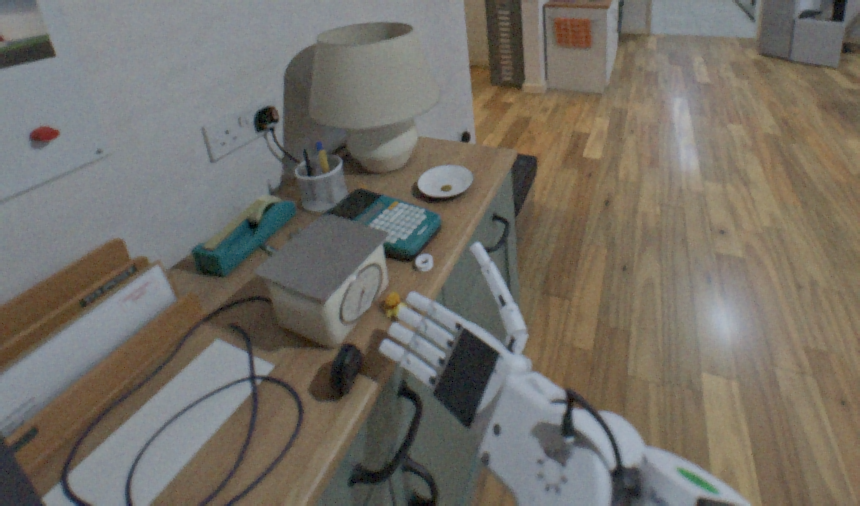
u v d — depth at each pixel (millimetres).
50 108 537
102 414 472
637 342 1237
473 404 417
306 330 547
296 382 501
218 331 570
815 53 3397
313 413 468
